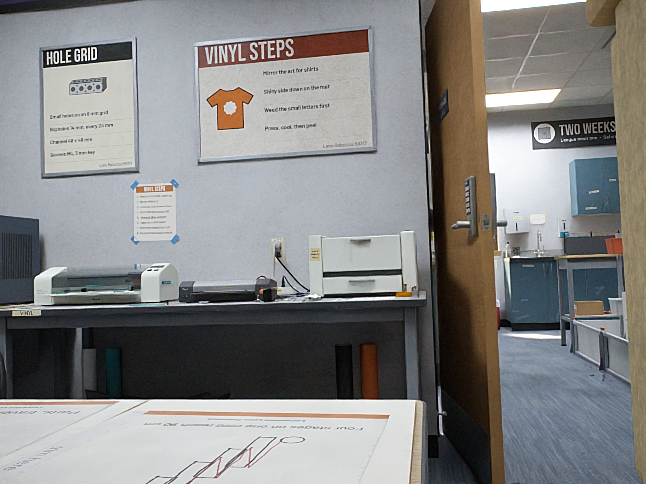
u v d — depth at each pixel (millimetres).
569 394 3830
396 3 2775
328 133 2797
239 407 477
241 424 421
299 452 352
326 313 2112
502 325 8038
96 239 2977
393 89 2761
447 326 2811
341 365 2391
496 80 6747
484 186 2182
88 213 2990
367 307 2041
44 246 3023
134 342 2921
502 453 2137
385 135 2759
